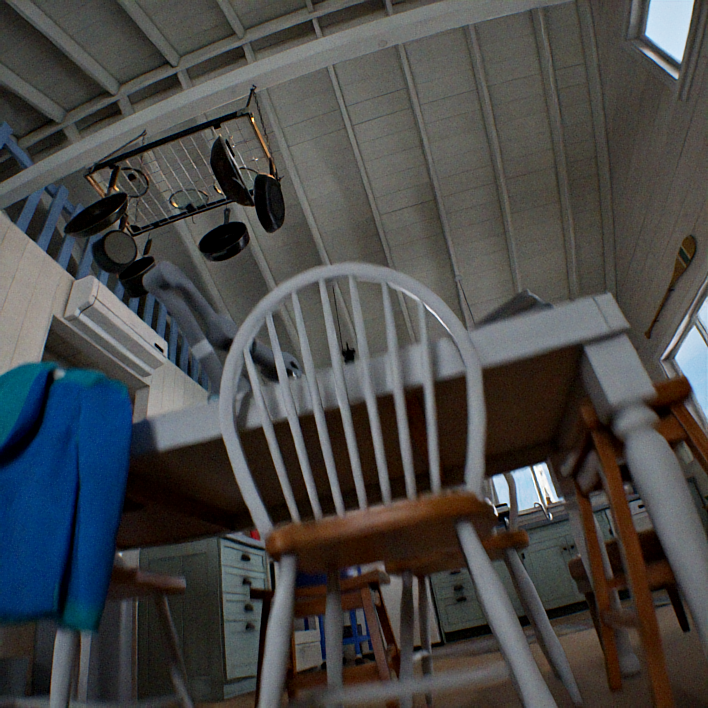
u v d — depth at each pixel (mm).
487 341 836
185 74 3748
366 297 5070
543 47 3624
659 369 4268
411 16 2157
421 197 4500
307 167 4321
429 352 788
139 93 3876
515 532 1153
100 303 2596
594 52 3597
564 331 805
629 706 777
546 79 3820
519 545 1193
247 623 2490
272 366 1362
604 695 916
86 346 2718
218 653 2181
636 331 4626
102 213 1629
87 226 1576
